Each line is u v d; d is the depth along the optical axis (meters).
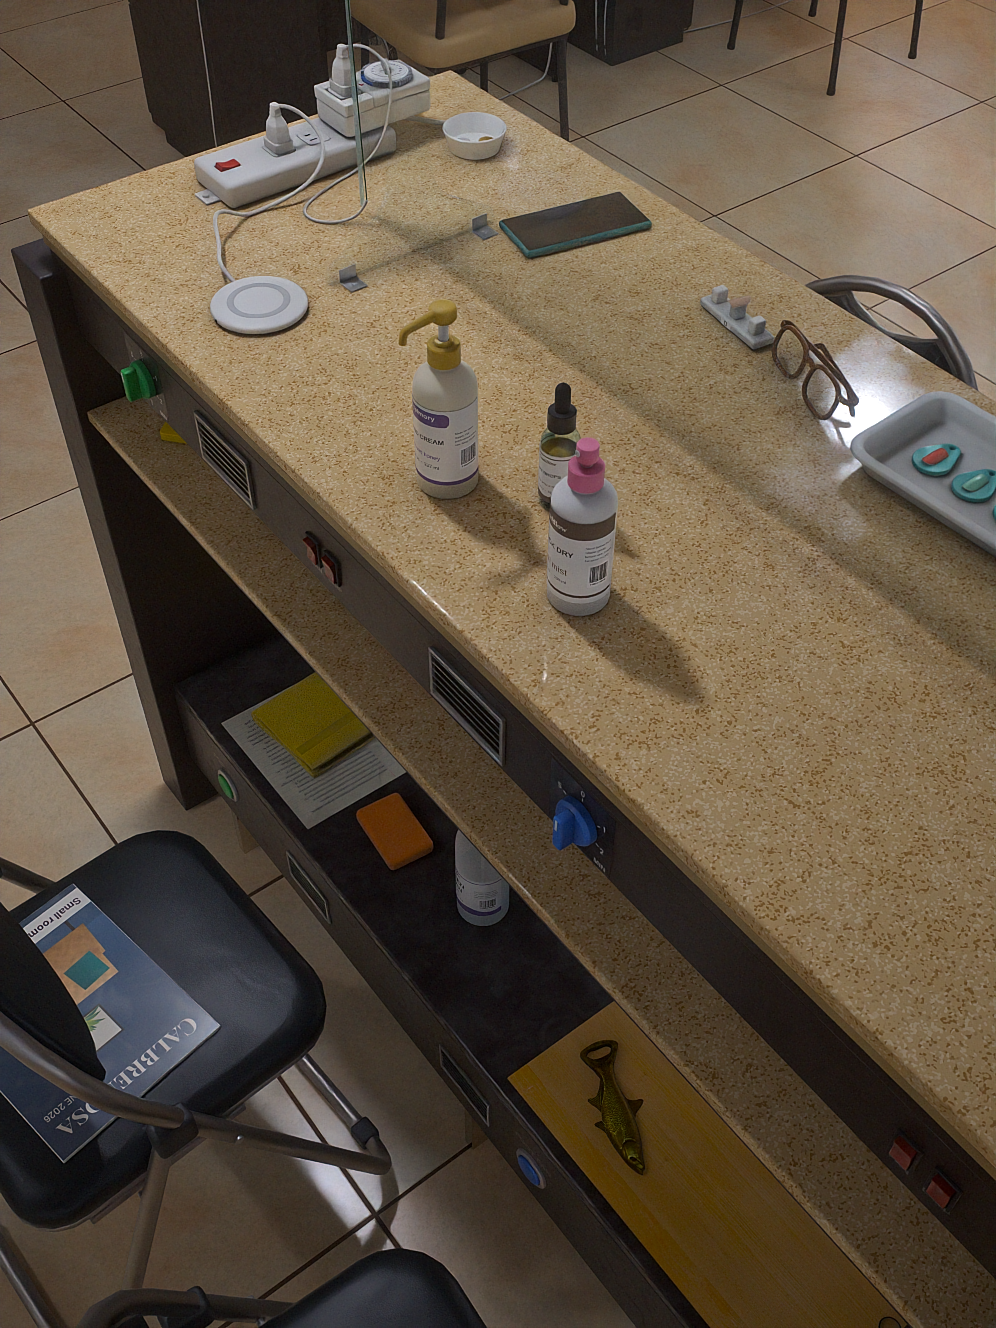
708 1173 1.558
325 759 1.937
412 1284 1.316
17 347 3.150
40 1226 1.377
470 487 1.191
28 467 2.860
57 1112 1.422
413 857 1.832
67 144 3.796
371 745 1.978
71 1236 1.803
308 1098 1.934
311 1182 1.853
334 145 1.556
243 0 3.273
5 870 1.584
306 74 3.497
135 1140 1.411
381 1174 1.793
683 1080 1.633
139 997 1.511
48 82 4.050
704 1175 1.556
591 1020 1.685
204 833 2.238
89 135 3.831
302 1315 1.299
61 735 2.375
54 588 2.619
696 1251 1.500
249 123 3.481
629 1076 1.636
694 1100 1.617
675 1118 1.602
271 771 1.945
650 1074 1.638
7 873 1.588
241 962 1.547
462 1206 1.833
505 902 1.765
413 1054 1.980
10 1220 1.817
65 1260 1.783
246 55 3.363
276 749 1.972
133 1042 1.475
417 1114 1.919
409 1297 1.307
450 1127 1.906
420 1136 1.897
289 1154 1.560
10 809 2.268
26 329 3.196
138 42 3.617
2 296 3.288
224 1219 1.819
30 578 2.637
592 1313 1.743
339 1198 1.839
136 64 4.134
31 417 2.973
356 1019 2.016
